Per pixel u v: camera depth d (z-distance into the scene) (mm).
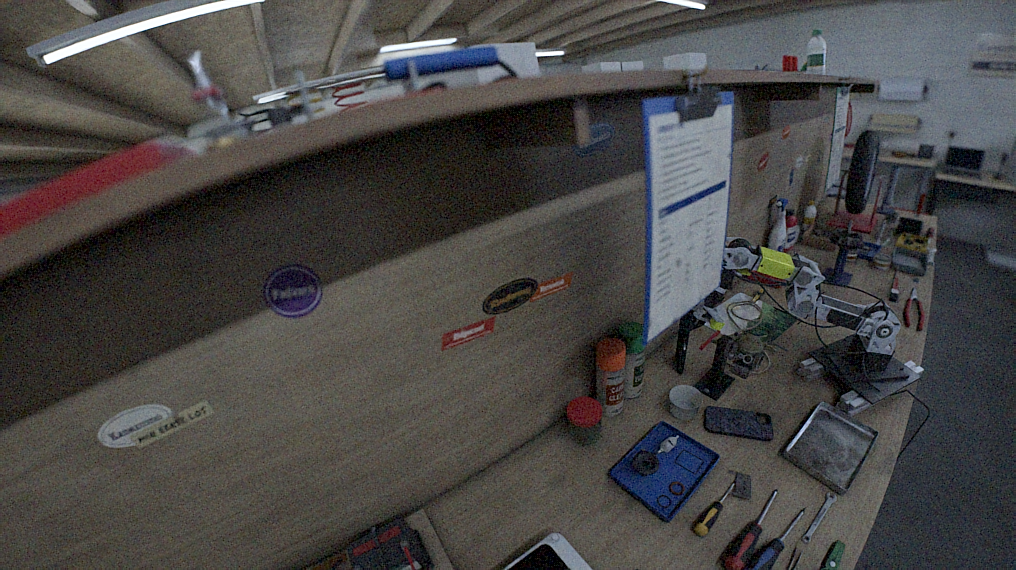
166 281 329
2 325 235
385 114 215
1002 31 1307
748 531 450
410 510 652
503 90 250
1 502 255
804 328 845
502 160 503
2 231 131
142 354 333
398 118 220
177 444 382
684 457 629
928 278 841
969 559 607
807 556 392
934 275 1939
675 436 680
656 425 721
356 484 560
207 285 355
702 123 370
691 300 487
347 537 592
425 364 552
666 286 432
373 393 520
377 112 212
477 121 462
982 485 762
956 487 817
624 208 676
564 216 600
